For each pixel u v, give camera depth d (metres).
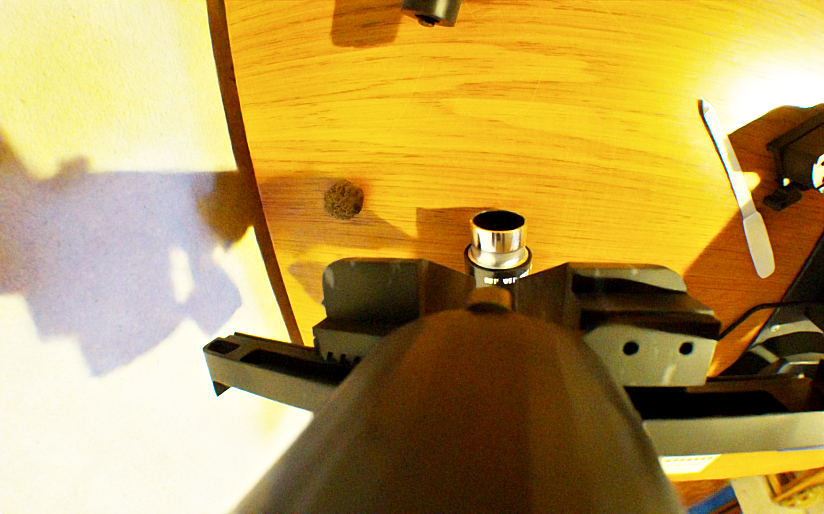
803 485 1.132
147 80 0.154
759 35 0.092
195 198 0.215
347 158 0.181
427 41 0.138
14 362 0.092
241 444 0.278
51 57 0.094
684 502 2.295
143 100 0.155
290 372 0.078
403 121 0.163
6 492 0.075
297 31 0.145
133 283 0.166
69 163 0.117
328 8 0.136
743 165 0.126
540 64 0.132
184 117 0.191
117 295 0.155
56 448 0.107
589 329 0.053
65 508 0.103
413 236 0.200
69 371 0.121
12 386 0.090
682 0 0.098
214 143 0.226
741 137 0.120
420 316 0.078
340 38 0.144
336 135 0.174
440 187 0.179
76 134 0.118
